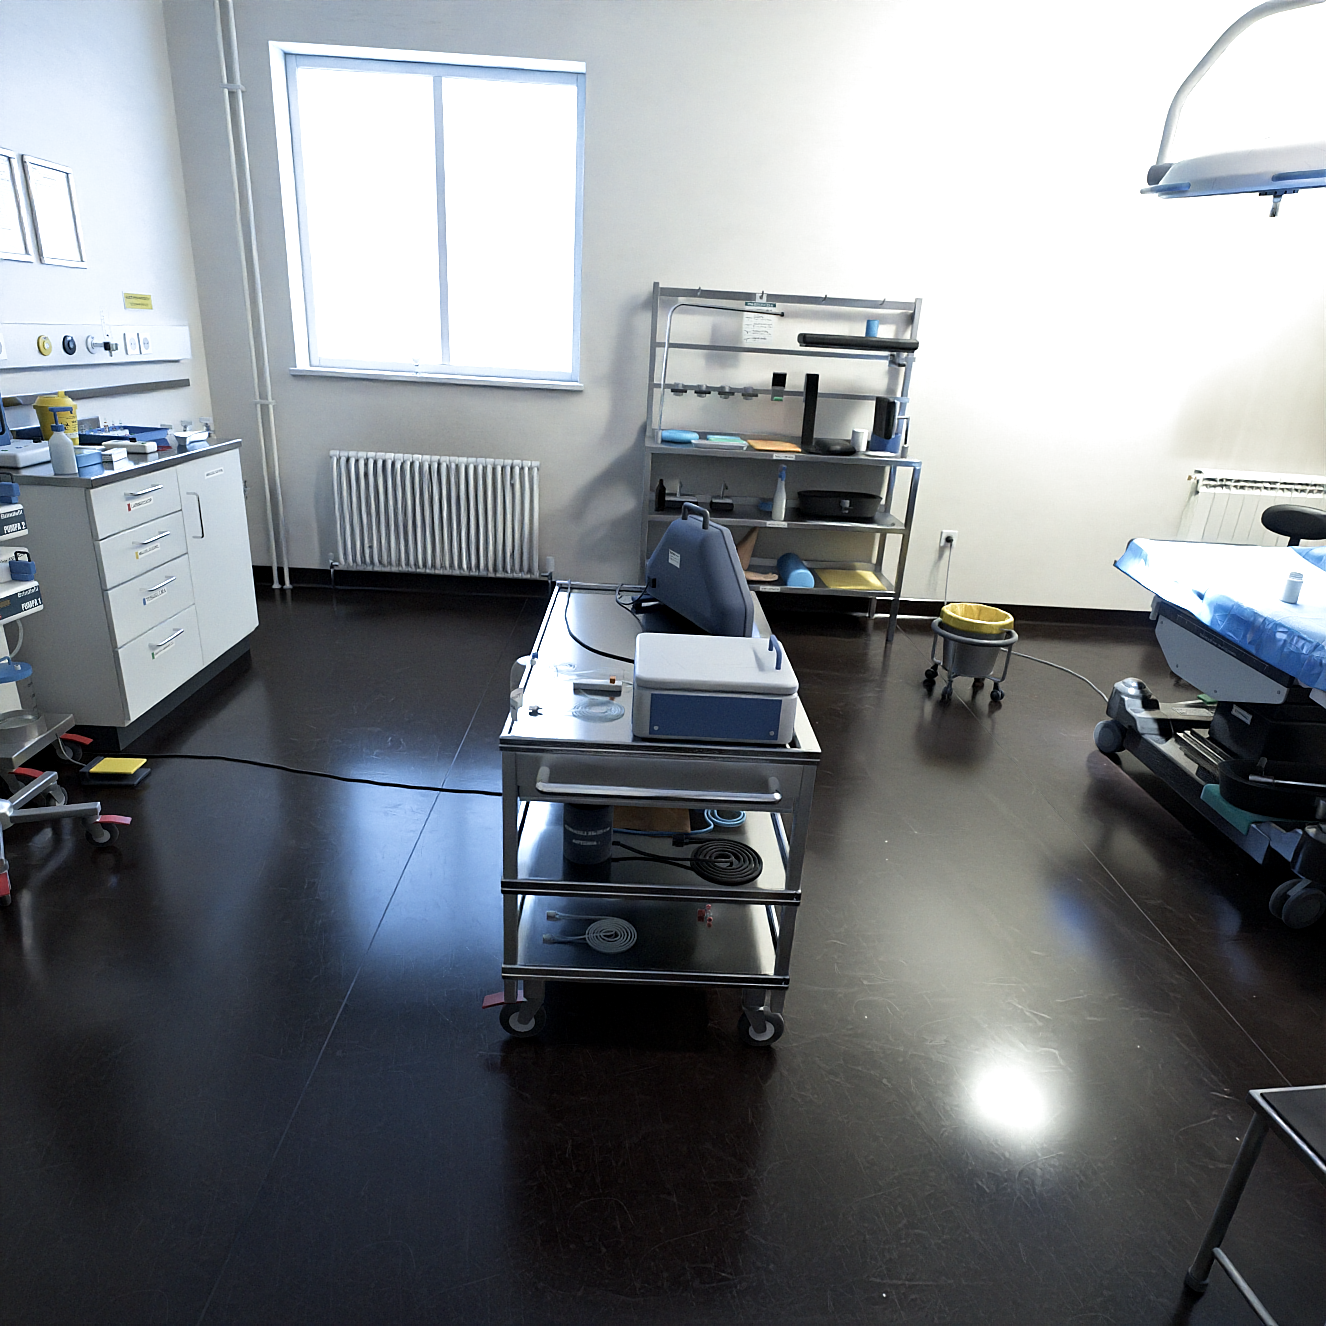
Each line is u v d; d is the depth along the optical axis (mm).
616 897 1633
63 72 3173
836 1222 1466
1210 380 4367
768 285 4194
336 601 4494
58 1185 1451
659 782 1547
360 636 4023
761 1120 1649
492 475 4454
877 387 4367
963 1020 1926
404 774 2826
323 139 4128
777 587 4269
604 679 1829
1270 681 2463
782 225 4101
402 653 3848
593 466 4496
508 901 1640
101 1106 1598
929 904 2322
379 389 4352
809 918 2237
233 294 4190
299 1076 1685
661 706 1519
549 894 1630
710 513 4249
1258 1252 1458
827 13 3804
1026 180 4042
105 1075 1662
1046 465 4512
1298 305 4244
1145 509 4598
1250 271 4188
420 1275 1347
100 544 2624
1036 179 4041
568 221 4261
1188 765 2806
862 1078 1757
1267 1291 1397
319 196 4214
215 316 4225
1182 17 3819
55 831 2414
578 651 1979
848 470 4513
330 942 2050
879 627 4593
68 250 3239
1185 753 2892
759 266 4164
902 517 4604
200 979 1914
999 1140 1637
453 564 4545
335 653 3803
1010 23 3822
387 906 2188
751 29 3823
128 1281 1315
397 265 4326
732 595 2002
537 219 4257
